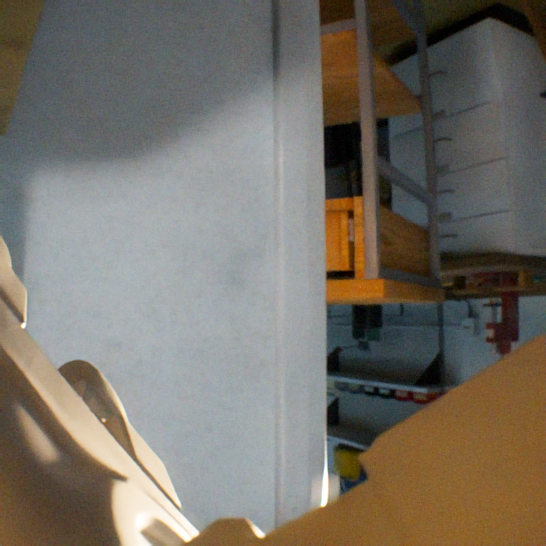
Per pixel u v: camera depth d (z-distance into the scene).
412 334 2.954
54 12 0.476
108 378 0.481
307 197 0.565
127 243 0.496
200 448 0.513
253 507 0.532
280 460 0.537
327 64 1.264
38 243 0.462
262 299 0.551
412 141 2.079
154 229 0.508
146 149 0.509
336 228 1.123
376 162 1.109
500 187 1.717
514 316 1.950
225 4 0.554
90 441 0.069
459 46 1.861
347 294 1.107
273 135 0.569
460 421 0.051
